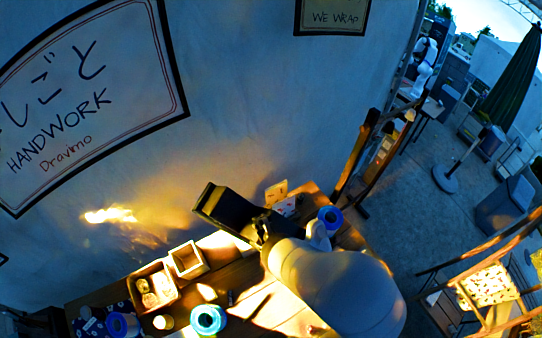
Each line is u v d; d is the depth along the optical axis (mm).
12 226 226
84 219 468
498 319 427
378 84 934
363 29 484
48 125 198
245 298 615
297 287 181
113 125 307
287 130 791
